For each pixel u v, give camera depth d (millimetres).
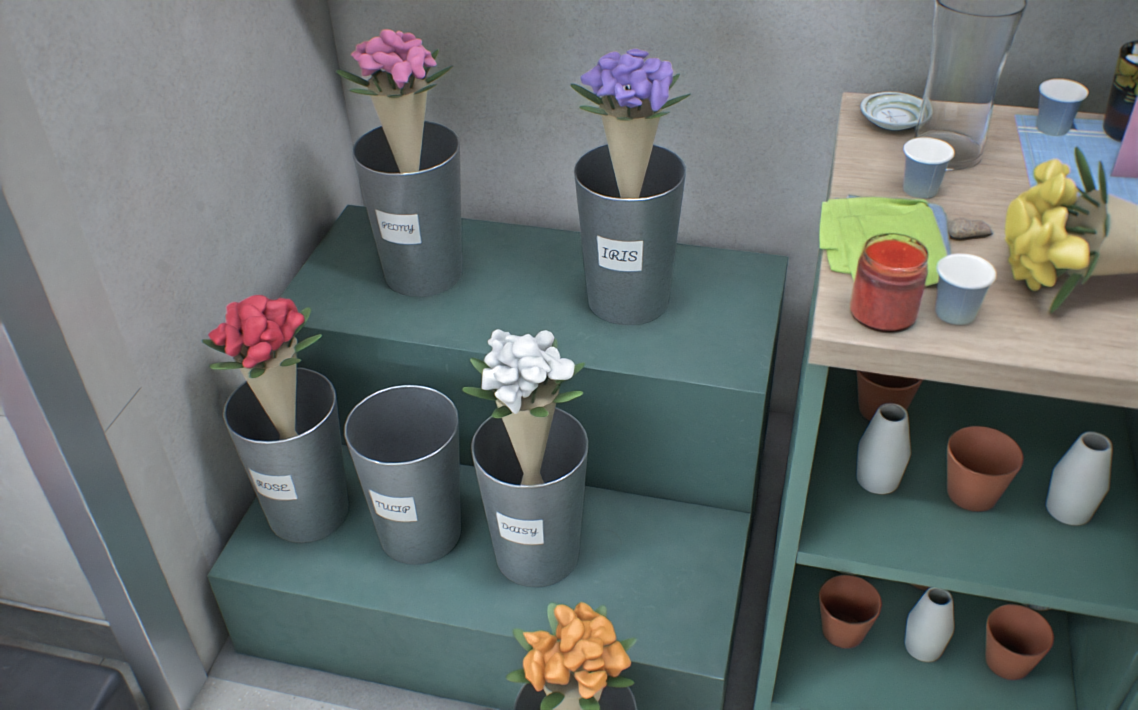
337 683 1918
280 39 1882
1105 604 1402
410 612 1760
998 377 1193
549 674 1425
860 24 1814
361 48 1690
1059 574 1441
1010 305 1254
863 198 1395
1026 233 1208
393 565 1834
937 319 1239
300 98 1983
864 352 1217
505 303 1911
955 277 1245
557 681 1432
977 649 1783
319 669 1935
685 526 1877
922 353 1199
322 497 1821
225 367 1632
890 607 1851
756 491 2118
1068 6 1714
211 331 1650
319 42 2025
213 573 1833
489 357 1579
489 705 1867
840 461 1608
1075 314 1237
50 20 1328
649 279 1791
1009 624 1762
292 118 1964
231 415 1781
